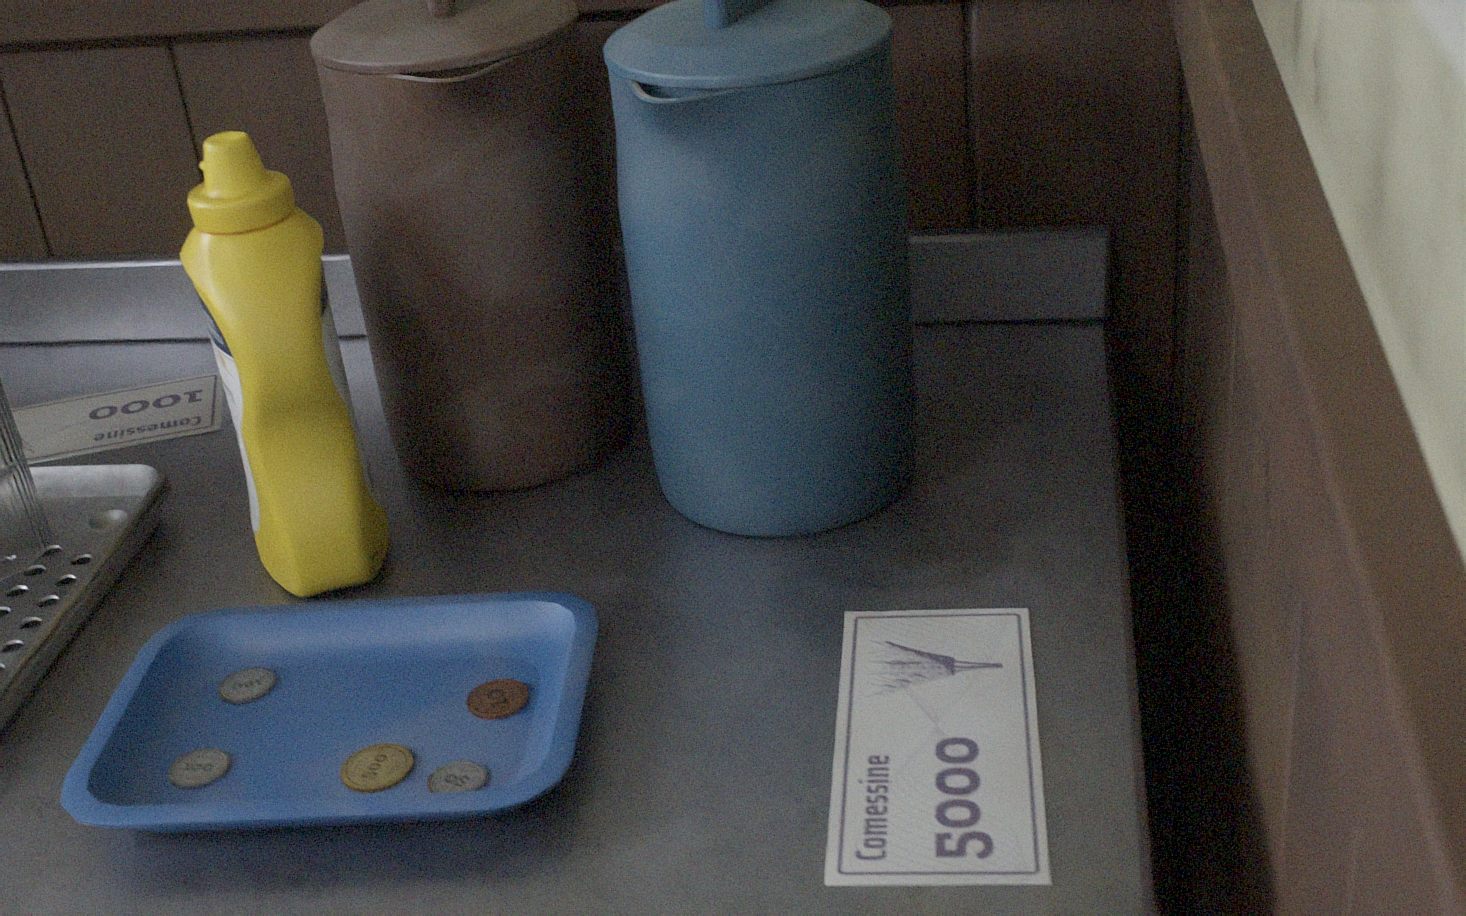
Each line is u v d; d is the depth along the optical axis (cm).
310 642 71.1
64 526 81.9
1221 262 74.8
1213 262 78.3
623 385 84.1
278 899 59.3
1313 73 48.9
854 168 69.6
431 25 74.1
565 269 78.4
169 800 63.9
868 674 67.1
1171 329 93.6
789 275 70.2
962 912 55.8
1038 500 77.2
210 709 68.6
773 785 62.0
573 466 82.7
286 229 70.8
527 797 59.7
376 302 79.4
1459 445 31.8
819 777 62.2
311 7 90.1
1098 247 90.2
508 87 73.7
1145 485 98.3
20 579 78.1
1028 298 92.1
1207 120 60.0
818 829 59.8
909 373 76.6
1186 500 95.1
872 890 57.0
